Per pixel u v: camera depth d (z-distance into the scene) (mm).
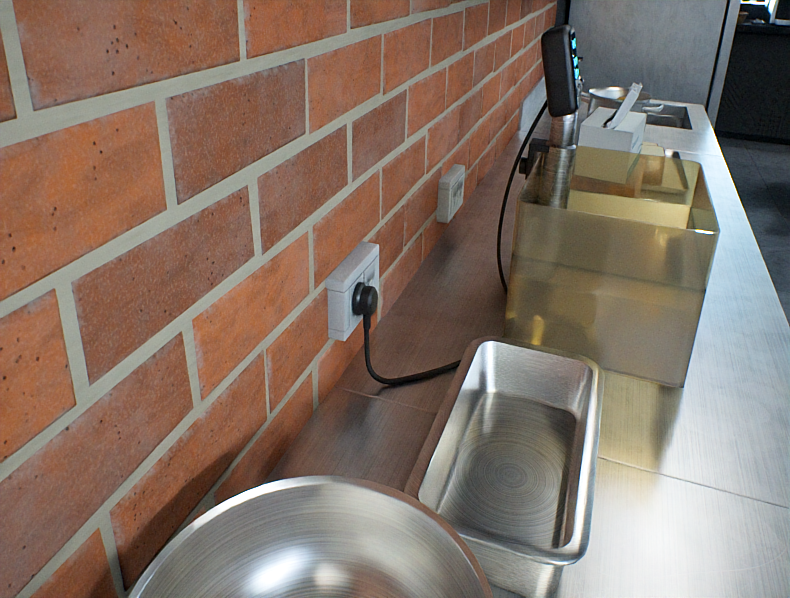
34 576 405
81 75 381
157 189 462
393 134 935
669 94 3033
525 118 2145
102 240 418
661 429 800
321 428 778
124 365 458
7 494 374
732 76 5906
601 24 3027
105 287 428
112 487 462
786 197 4677
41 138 363
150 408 490
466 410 773
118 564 484
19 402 372
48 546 410
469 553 473
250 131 565
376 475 713
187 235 504
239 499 511
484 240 1294
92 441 435
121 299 444
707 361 939
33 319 373
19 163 351
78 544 440
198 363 545
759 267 1231
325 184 736
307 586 538
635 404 843
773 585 607
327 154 729
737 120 6019
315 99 680
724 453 766
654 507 687
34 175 361
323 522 541
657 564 623
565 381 813
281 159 632
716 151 1953
